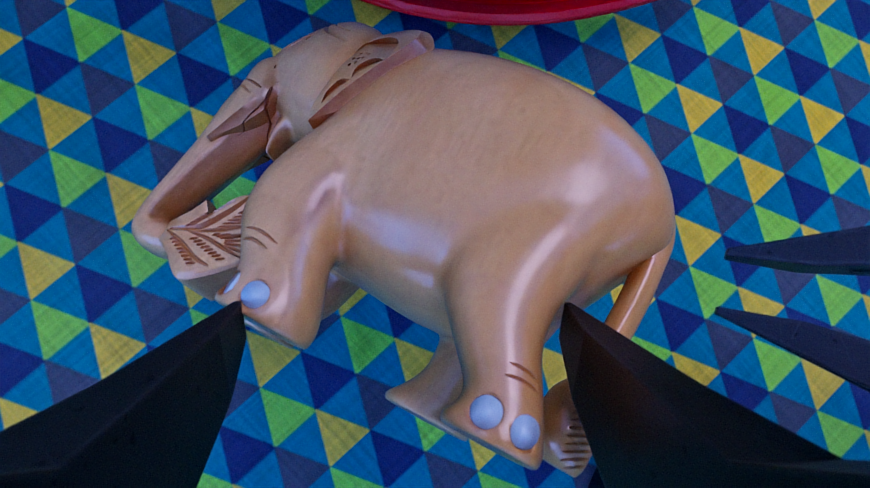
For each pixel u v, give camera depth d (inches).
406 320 10.48
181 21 10.54
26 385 9.73
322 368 10.25
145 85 10.37
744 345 11.09
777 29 11.76
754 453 2.91
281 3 10.76
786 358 11.16
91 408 3.17
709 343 11.02
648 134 11.28
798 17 11.84
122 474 3.17
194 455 4.00
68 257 9.98
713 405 3.36
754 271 11.25
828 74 11.79
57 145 10.13
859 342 3.92
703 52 11.55
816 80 11.75
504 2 10.73
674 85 11.42
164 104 10.38
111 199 10.14
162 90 10.40
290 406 10.14
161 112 10.36
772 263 4.47
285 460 10.05
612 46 11.36
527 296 4.54
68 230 10.02
